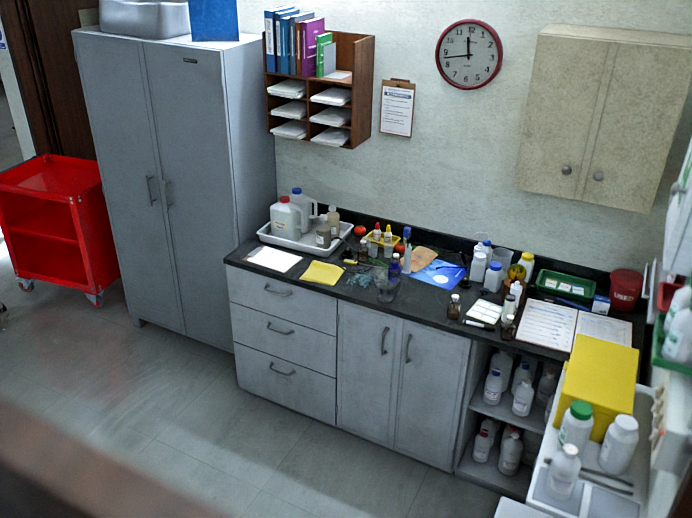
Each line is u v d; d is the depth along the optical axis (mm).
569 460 1567
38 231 3727
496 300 2488
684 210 1394
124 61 2768
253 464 2827
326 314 2622
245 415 3100
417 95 2599
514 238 2688
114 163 3117
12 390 3230
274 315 2781
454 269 2698
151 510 320
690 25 2034
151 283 3430
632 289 2346
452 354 2395
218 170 2799
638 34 2026
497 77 2408
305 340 2759
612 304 2450
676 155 2232
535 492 1641
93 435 2965
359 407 2792
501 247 2722
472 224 2754
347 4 2562
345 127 2605
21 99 3856
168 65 2657
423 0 2408
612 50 1932
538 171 2225
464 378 2422
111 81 2863
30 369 3378
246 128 2795
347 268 2691
